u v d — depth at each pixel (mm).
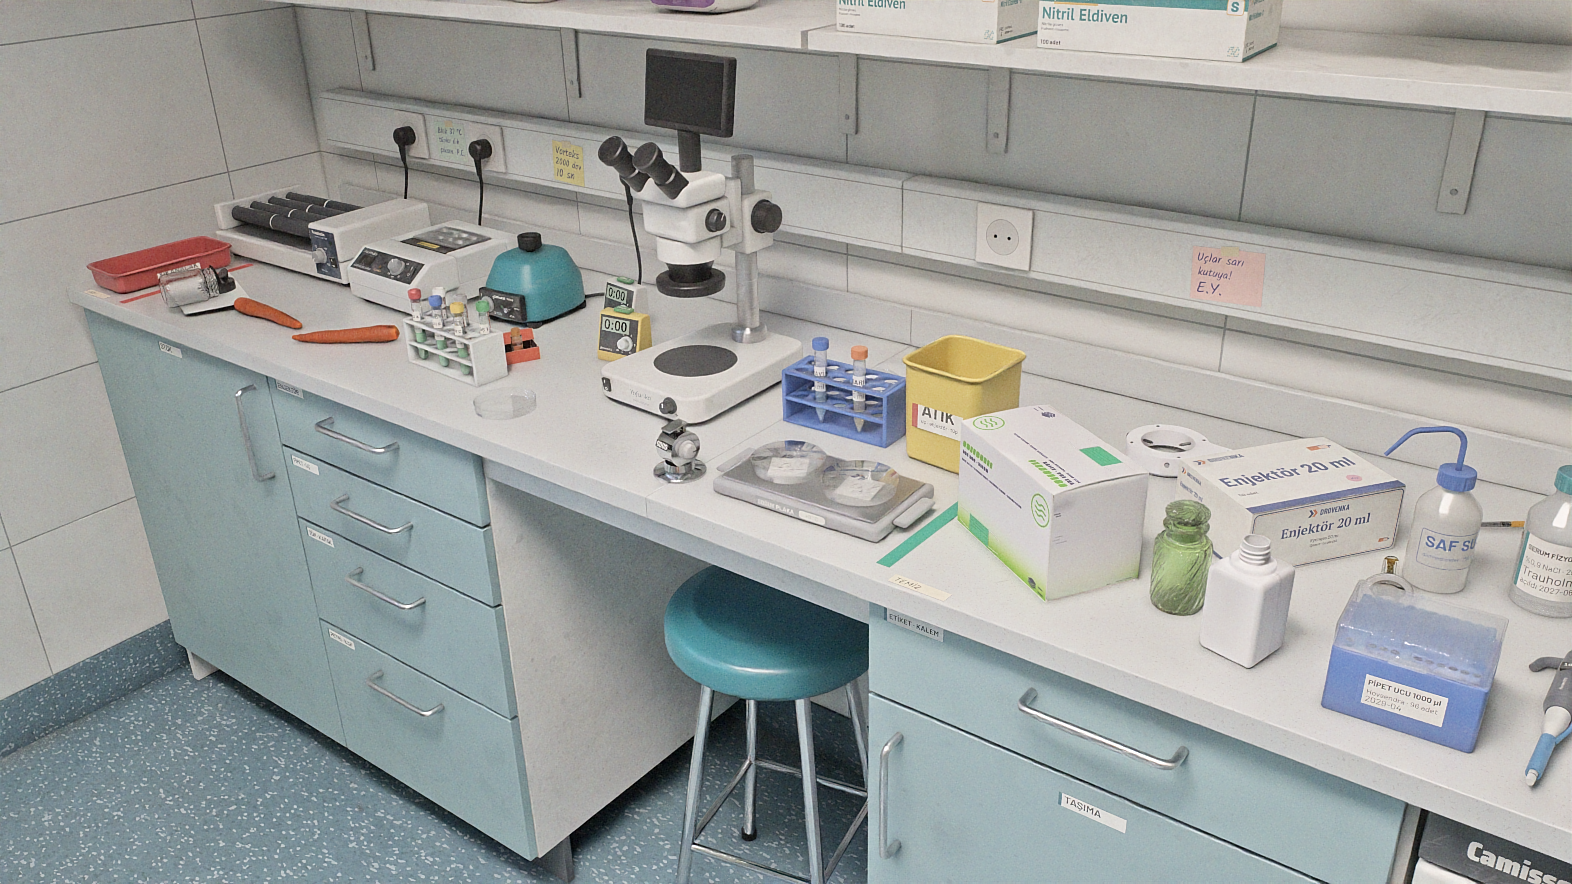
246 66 2608
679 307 2170
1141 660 1227
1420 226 1491
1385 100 1210
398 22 2473
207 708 2684
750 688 1743
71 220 2410
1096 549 1318
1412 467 1572
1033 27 1495
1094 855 1349
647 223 1731
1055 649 1255
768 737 2549
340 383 1907
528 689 2000
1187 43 1319
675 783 2433
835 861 1957
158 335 2246
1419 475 1553
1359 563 1375
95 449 2554
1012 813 1400
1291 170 1557
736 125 2056
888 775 1500
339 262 2286
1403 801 1108
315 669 2349
